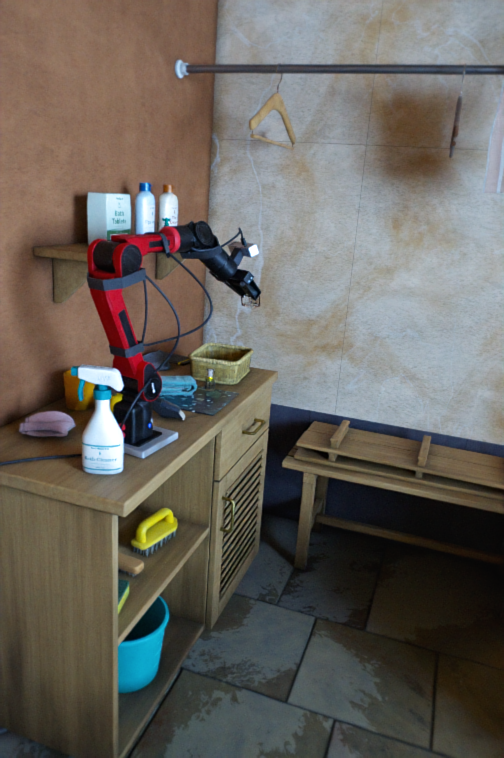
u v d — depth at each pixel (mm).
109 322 1184
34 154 1337
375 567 2235
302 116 2090
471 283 2048
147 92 1743
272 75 2088
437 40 1891
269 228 2236
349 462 2084
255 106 2136
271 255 2260
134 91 1678
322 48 2011
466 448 2203
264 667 1723
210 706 1579
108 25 1515
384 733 1533
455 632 1918
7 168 1266
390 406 2258
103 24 1495
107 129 1585
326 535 2425
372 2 1924
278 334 2334
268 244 2253
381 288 2155
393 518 2375
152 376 1269
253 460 1882
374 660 1778
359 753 1472
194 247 1333
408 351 2181
